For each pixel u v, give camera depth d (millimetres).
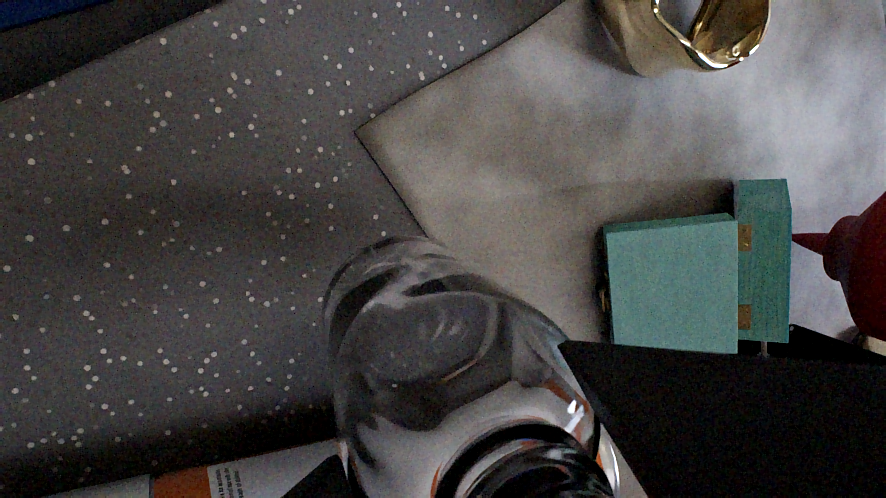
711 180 292
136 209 182
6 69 881
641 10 215
